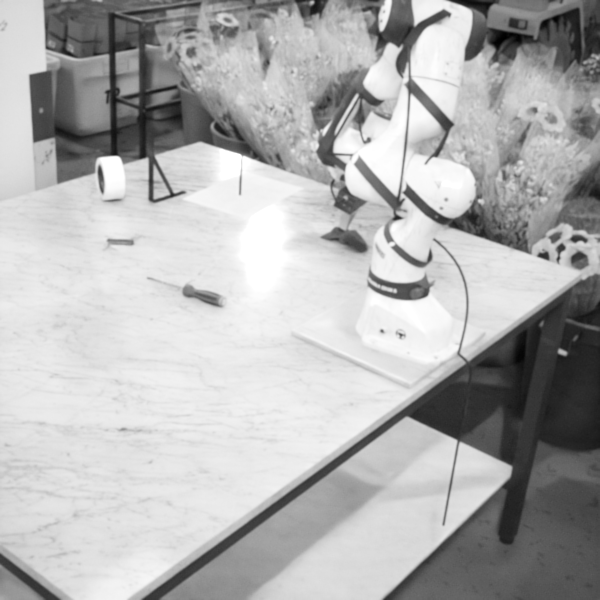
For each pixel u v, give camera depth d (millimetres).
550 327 2475
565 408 3163
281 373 1917
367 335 2023
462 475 2696
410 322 1961
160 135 5835
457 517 2536
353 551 2397
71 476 1594
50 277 2218
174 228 2506
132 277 2244
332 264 2375
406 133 1810
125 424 1732
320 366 1950
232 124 4332
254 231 2522
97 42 5534
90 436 1694
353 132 2253
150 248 2390
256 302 2175
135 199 2662
